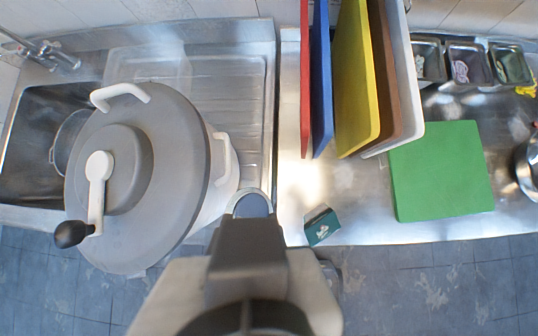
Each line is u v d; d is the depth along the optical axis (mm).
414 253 1333
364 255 1331
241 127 628
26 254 1279
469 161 582
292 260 94
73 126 816
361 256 1329
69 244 199
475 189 563
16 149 637
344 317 1244
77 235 207
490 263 1313
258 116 636
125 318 1215
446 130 605
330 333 65
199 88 658
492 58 577
